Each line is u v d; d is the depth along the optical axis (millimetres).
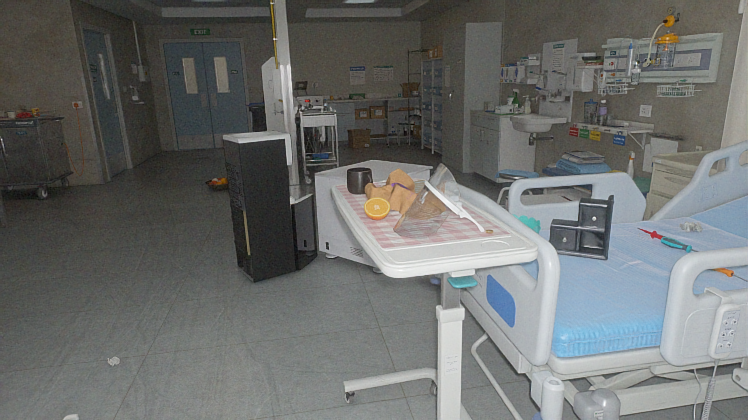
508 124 5381
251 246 3108
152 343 2499
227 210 5026
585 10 4425
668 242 1880
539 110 5359
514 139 5442
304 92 9698
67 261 3707
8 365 2345
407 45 9814
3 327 2718
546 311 1231
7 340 2577
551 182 2165
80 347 2484
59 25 5969
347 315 2727
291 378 2169
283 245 3243
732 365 2169
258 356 2350
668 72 3438
